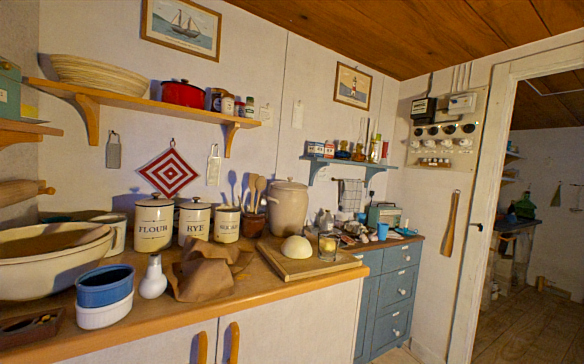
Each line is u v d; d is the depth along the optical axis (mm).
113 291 417
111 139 845
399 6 921
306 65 1248
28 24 666
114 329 413
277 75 1165
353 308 789
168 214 761
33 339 371
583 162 2381
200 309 490
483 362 1470
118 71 684
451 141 1325
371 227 1545
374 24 1048
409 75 1558
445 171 1382
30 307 447
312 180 1330
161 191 935
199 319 487
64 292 501
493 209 1197
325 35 1177
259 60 1107
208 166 1037
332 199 1468
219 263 569
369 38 1164
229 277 586
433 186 1440
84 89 654
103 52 806
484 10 897
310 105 1293
